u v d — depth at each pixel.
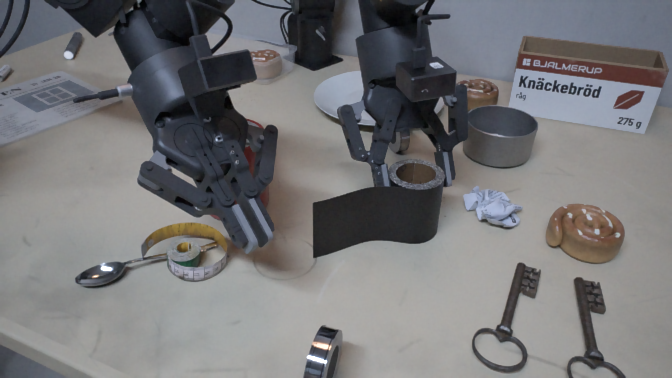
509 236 0.571
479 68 0.945
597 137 0.757
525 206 0.617
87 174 0.673
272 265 0.532
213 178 0.414
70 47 1.017
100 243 0.560
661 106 0.844
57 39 1.109
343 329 0.464
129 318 0.474
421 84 0.444
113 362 0.435
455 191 0.642
